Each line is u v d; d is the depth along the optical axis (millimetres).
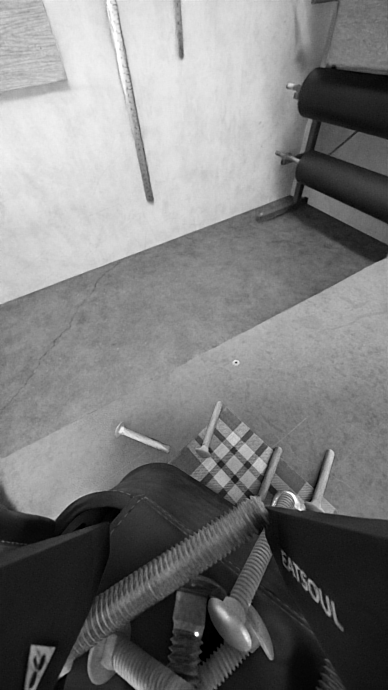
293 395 245
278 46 1488
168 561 70
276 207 2131
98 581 71
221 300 1595
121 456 222
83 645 65
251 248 1897
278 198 2308
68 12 1035
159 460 218
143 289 1703
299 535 61
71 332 1516
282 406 239
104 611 67
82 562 64
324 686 65
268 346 280
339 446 215
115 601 68
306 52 1586
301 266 1739
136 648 68
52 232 1566
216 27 1294
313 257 1788
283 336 287
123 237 1820
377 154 1631
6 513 79
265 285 1650
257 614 75
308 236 1942
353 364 261
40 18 993
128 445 227
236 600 74
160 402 249
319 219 2072
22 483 214
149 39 1204
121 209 1679
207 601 81
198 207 1958
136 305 1617
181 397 251
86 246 1731
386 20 1024
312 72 1393
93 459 222
